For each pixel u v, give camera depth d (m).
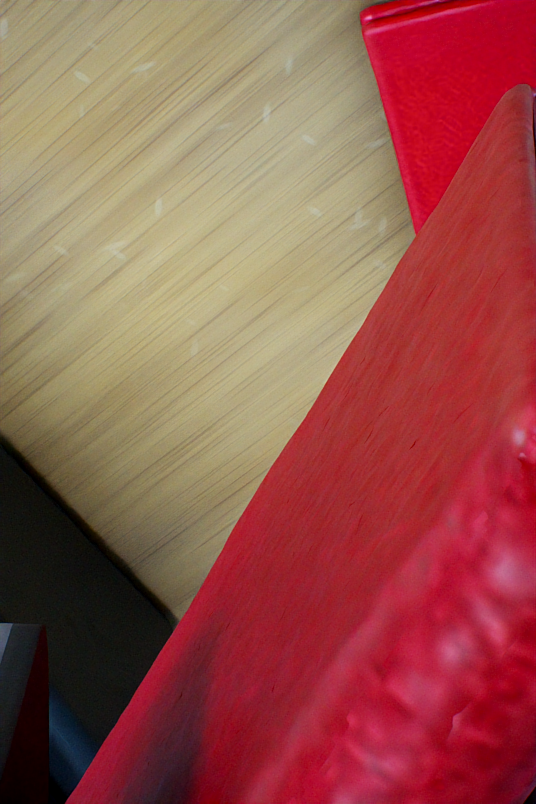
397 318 0.128
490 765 0.082
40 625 0.111
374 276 0.422
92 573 0.456
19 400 0.441
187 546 0.473
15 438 0.448
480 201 0.121
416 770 0.082
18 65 0.384
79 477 0.457
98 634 0.446
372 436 0.111
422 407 0.100
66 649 0.429
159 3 0.377
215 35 0.382
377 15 0.376
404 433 0.101
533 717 0.081
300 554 0.112
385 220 0.413
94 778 0.150
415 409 0.102
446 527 0.081
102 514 0.465
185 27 0.380
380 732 0.082
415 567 0.082
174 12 0.378
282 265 0.419
